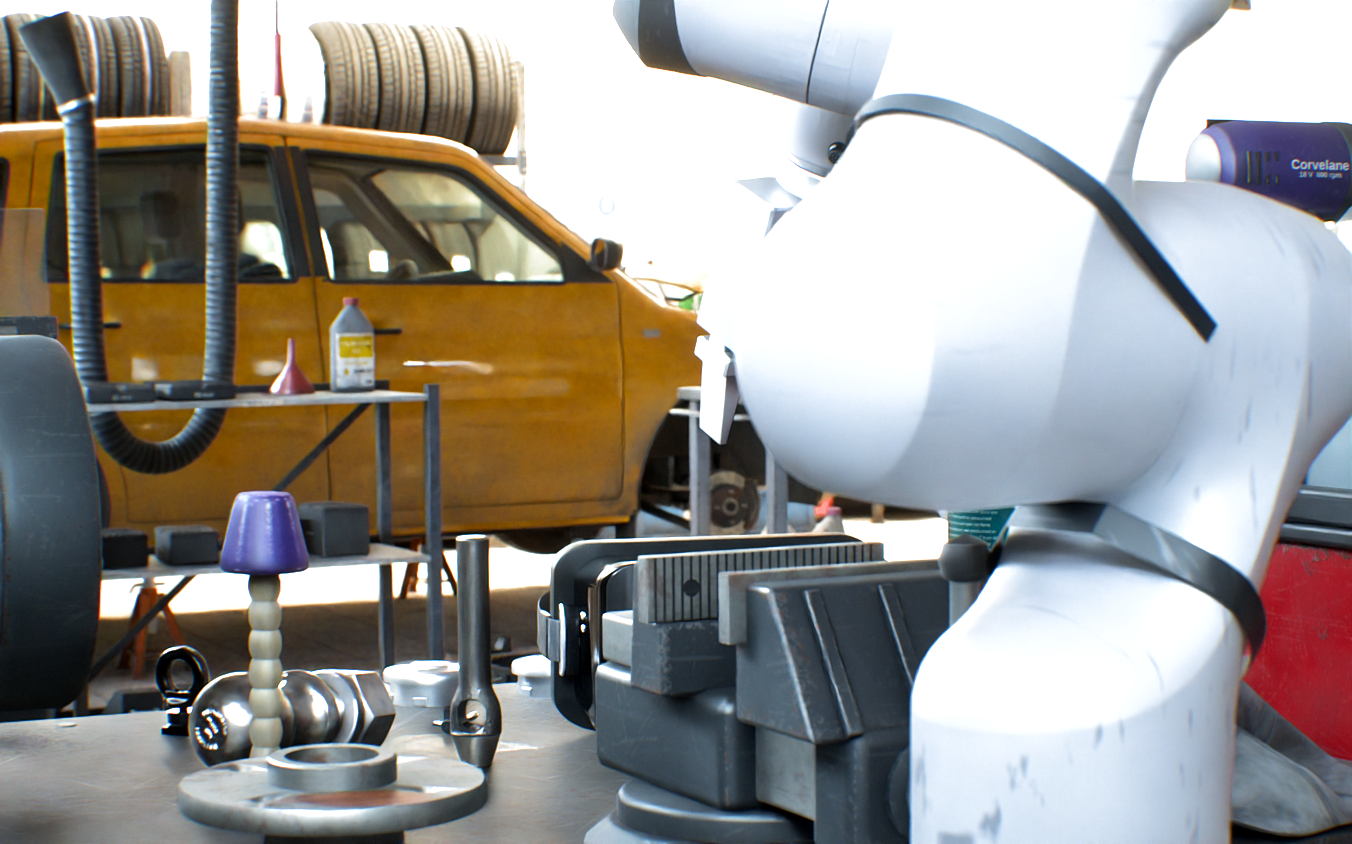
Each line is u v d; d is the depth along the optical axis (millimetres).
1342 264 872
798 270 772
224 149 6216
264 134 7587
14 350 1380
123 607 8932
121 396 5592
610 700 1219
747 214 1374
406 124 10581
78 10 10551
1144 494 840
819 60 1235
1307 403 846
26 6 10448
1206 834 824
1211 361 814
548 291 7819
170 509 7301
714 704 1126
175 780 1383
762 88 1268
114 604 9018
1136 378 794
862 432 763
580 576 1497
